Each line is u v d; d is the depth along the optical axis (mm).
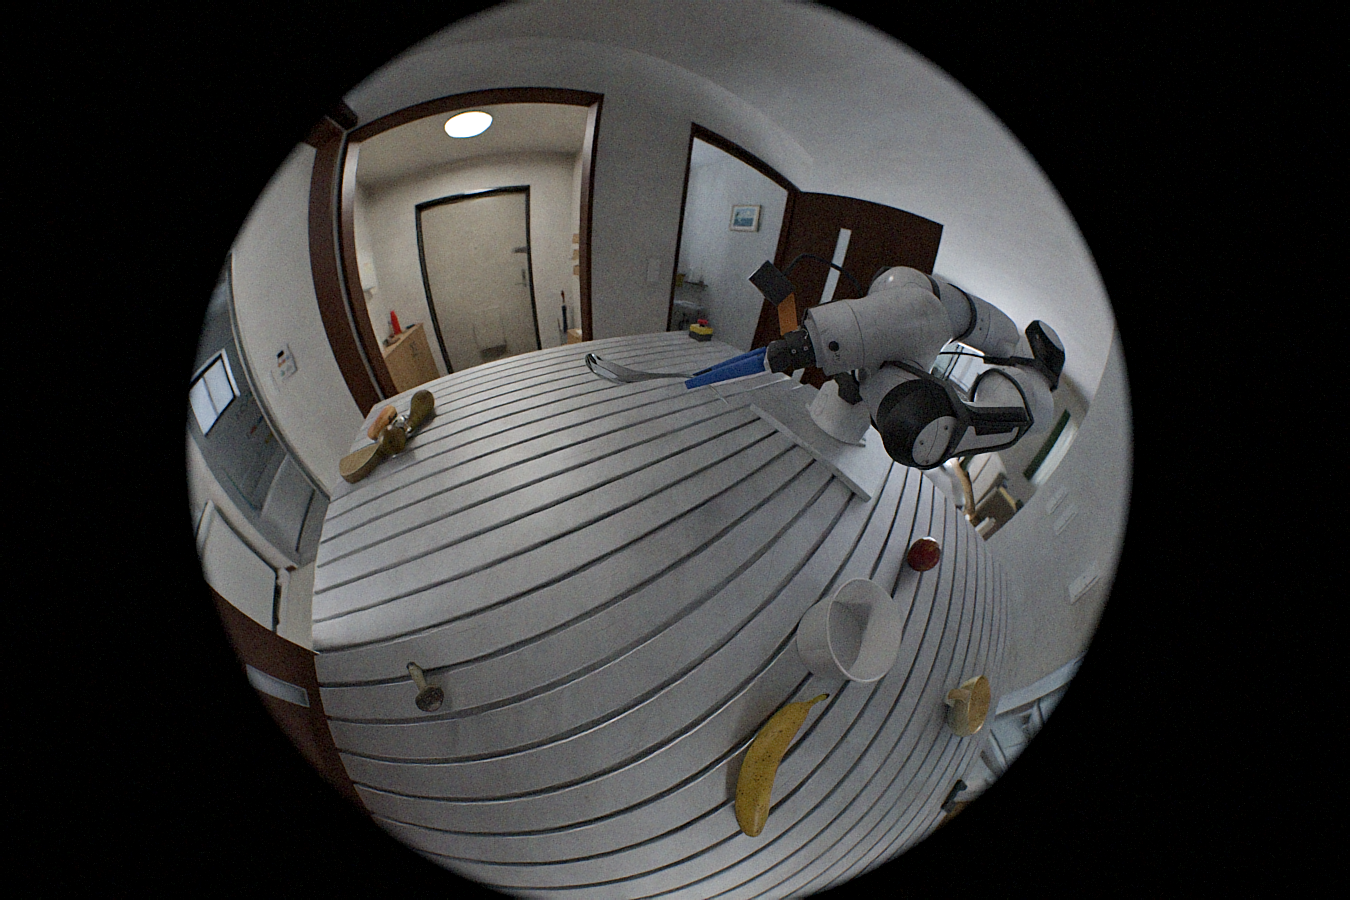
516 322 2194
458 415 424
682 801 67
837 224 934
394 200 554
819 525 314
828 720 118
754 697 153
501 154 856
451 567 212
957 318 186
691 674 174
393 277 1029
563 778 76
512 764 74
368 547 189
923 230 508
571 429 423
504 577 222
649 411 488
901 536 296
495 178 1017
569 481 337
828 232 1015
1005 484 1147
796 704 130
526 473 338
